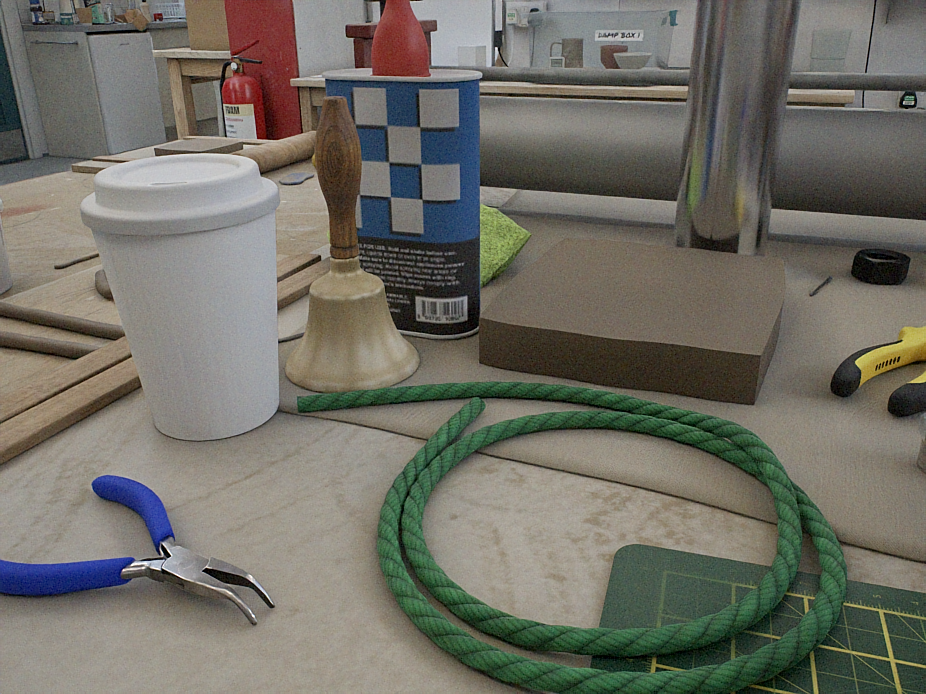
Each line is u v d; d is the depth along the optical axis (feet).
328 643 0.961
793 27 1.901
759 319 1.604
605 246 2.079
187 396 1.357
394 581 1.019
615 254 2.015
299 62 9.927
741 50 1.892
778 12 1.859
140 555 1.119
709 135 1.995
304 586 1.054
